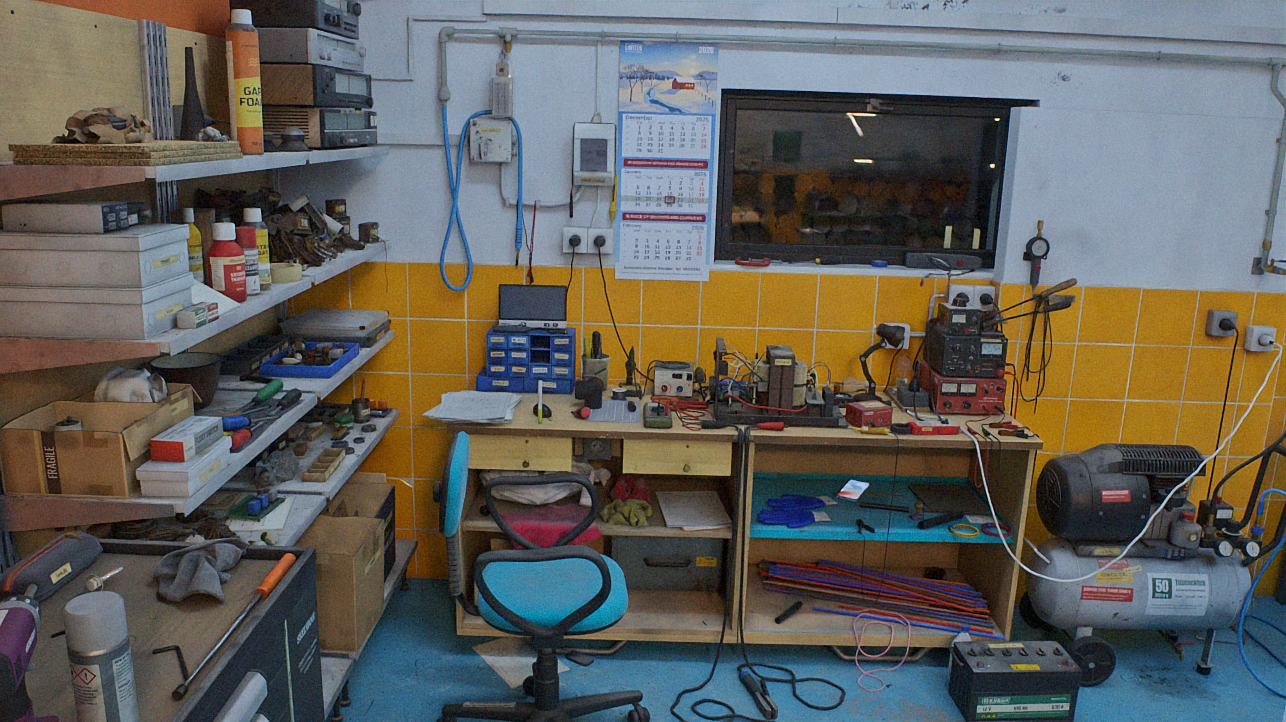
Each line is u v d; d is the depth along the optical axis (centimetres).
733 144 341.4
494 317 344.3
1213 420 340.7
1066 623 308.3
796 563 347.7
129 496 183.7
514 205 335.7
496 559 225.9
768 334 344.9
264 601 152.0
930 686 304.2
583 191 334.4
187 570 153.4
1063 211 324.7
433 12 320.9
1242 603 303.4
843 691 299.1
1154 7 318.2
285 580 155.0
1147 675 311.8
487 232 338.0
